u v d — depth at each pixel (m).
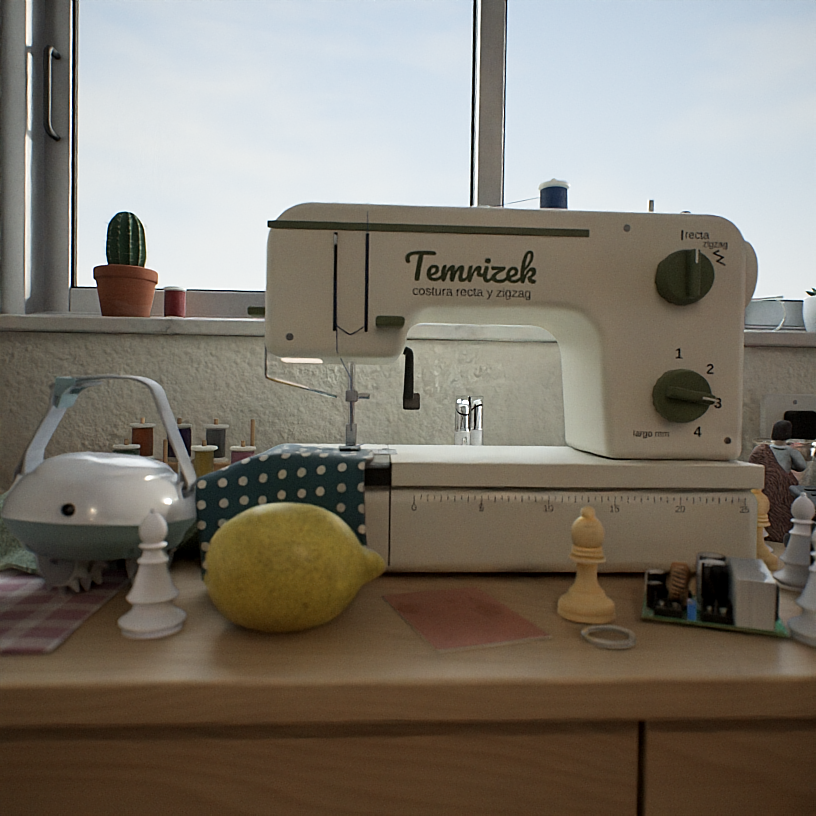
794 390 0.890
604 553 0.487
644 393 0.514
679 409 0.499
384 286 0.501
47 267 0.975
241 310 0.992
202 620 0.391
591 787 0.349
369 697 0.313
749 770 0.352
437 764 0.344
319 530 0.364
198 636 0.366
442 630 0.376
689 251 0.492
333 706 0.312
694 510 0.490
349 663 0.332
